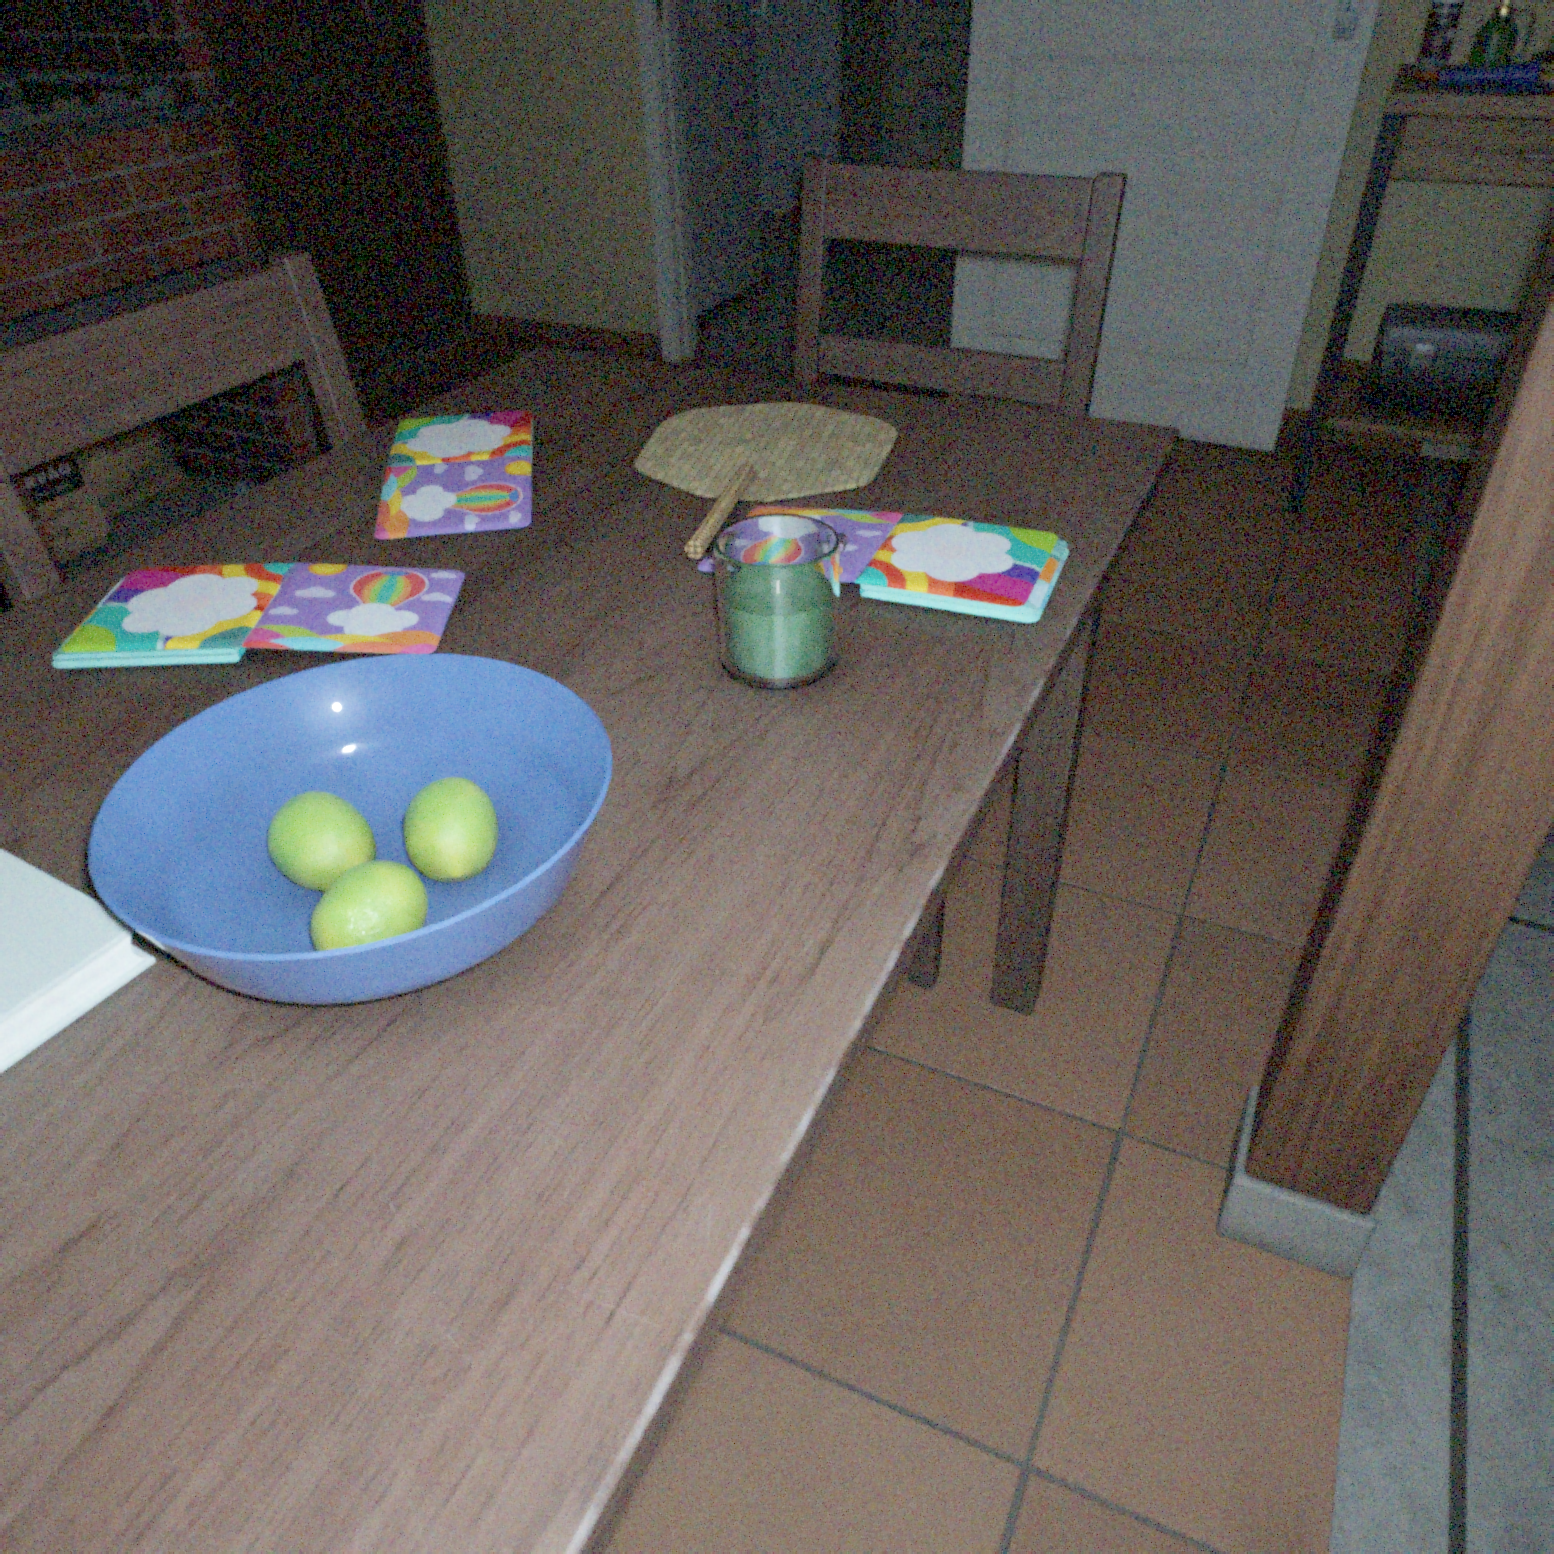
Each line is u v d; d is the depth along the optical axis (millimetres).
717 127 3869
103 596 907
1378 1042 1055
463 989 566
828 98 5143
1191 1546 1036
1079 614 848
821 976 567
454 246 3863
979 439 1125
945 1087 1443
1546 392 733
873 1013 560
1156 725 2060
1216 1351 1174
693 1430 1126
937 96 5469
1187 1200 1311
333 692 657
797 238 5132
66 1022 552
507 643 833
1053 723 1271
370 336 3778
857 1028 542
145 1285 447
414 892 561
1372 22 2475
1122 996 1555
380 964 489
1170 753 1992
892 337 3933
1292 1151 1171
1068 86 2823
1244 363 2955
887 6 5355
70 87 2431
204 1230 465
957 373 1559
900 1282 1241
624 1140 494
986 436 1130
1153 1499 1067
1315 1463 1088
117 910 496
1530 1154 1349
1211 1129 1385
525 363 1350
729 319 4151
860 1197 1324
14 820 682
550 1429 401
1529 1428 1110
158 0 2228
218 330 1094
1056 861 1387
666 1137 495
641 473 1078
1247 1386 1146
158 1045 542
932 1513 1062
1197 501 2813
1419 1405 1128
